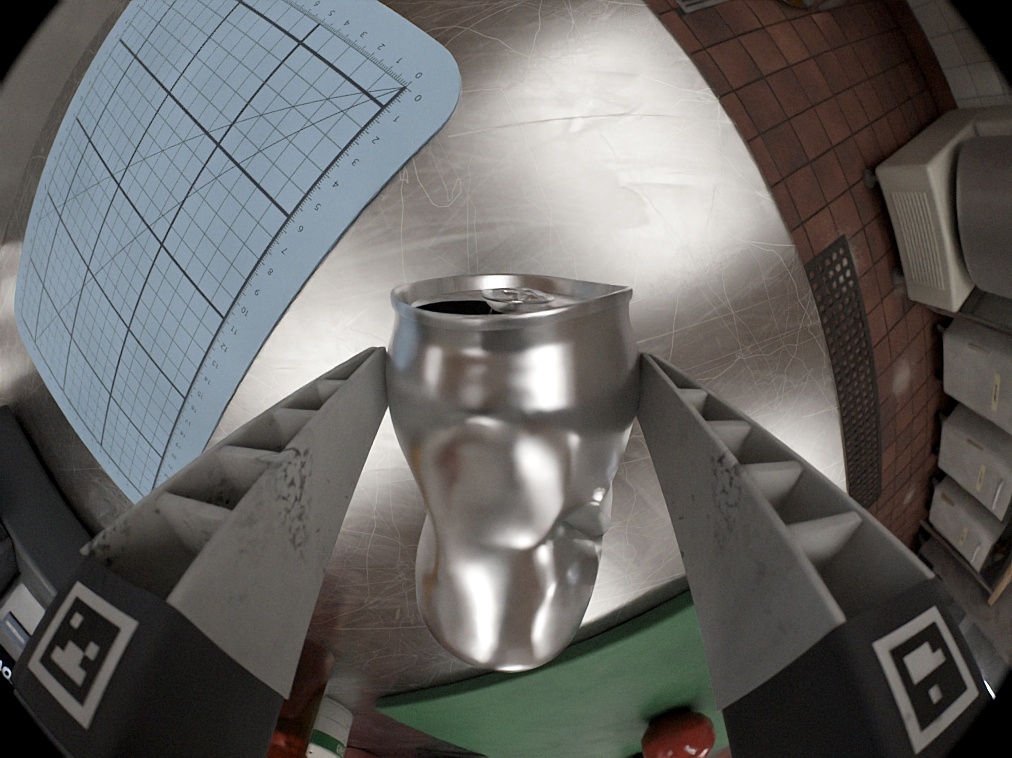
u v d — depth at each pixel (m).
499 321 0.067
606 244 0.123
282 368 0.136
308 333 0.131
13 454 0.127
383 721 0.247
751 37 0.727
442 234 0.121
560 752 0.252
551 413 0.071
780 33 0.704
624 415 0.082
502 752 0.248
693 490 0.062
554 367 0.070
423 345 0.075
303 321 0.130
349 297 0.128
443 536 0.092
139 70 0.082
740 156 0.110
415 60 0.098
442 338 0.072
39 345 0.124
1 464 0.112
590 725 0.224
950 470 1.076
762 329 0.132
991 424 0.807
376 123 0.105
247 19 0.084
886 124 0.765
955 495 1.095
